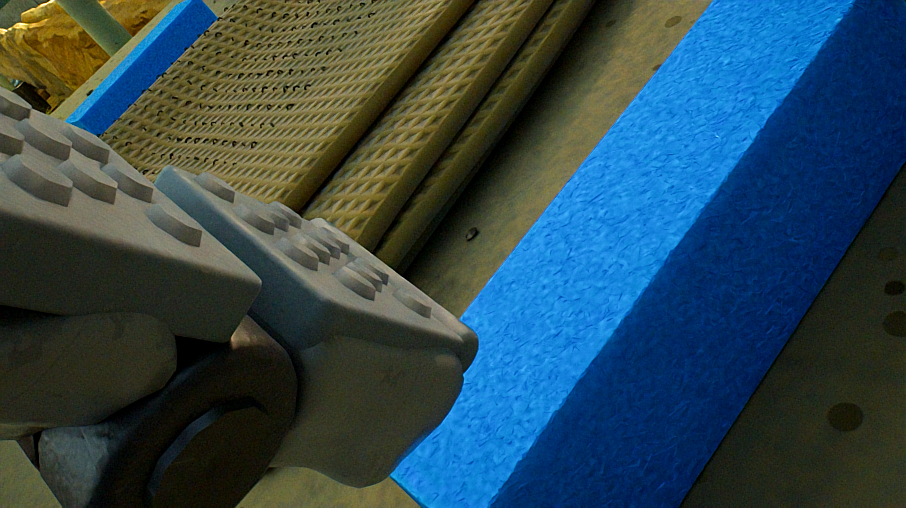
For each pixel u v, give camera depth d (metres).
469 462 0.103
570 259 0.118
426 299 0.066
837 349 0.112
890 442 0.100
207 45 0.333
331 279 0.054
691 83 0.130
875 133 0.123
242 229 0.053
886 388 0.105
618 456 0.105
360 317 0.051
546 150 0.188
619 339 0.104
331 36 0.273
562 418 0.101
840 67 0.119
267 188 0.210
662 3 0.202
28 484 0.230
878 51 0.123
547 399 0.103
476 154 0.188
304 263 0.053
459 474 0.103
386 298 0.059
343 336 0.050
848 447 0.103
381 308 0.055
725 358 0.112
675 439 0.109
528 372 0.108
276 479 0.165
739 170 0.112
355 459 0.057
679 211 0.112
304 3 0.323
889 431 0.101
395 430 0.057
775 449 0.108
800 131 0.116
